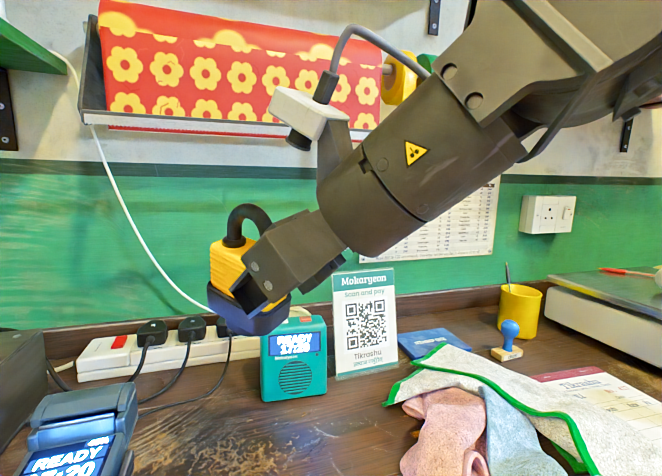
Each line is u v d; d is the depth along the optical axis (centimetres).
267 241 13.2
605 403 42.4
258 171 56.8
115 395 33.5
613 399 43.3
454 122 13.0
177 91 39.3
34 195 47.9
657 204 89.6
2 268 48.2
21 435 36.7
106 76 37.0
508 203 74.4
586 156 79.2
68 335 50.6
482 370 44.8
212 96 40.5
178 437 36.5
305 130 17.5
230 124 38.8
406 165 14.3
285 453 34.7
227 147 54.7
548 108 12.9
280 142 57.1
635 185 85.9
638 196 86.9
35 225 48.5
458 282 73.6
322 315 63.0
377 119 47.5
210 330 53.9
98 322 53.0
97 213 50.6
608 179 82.6
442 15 62.3
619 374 50.6
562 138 76.1
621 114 13.1
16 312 49.5
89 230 50.6
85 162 49.1
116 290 53.1
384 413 40.8
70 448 30.6
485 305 75.0
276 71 42.3
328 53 44.1
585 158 79.2
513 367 51.4
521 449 32.3
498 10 11.3
